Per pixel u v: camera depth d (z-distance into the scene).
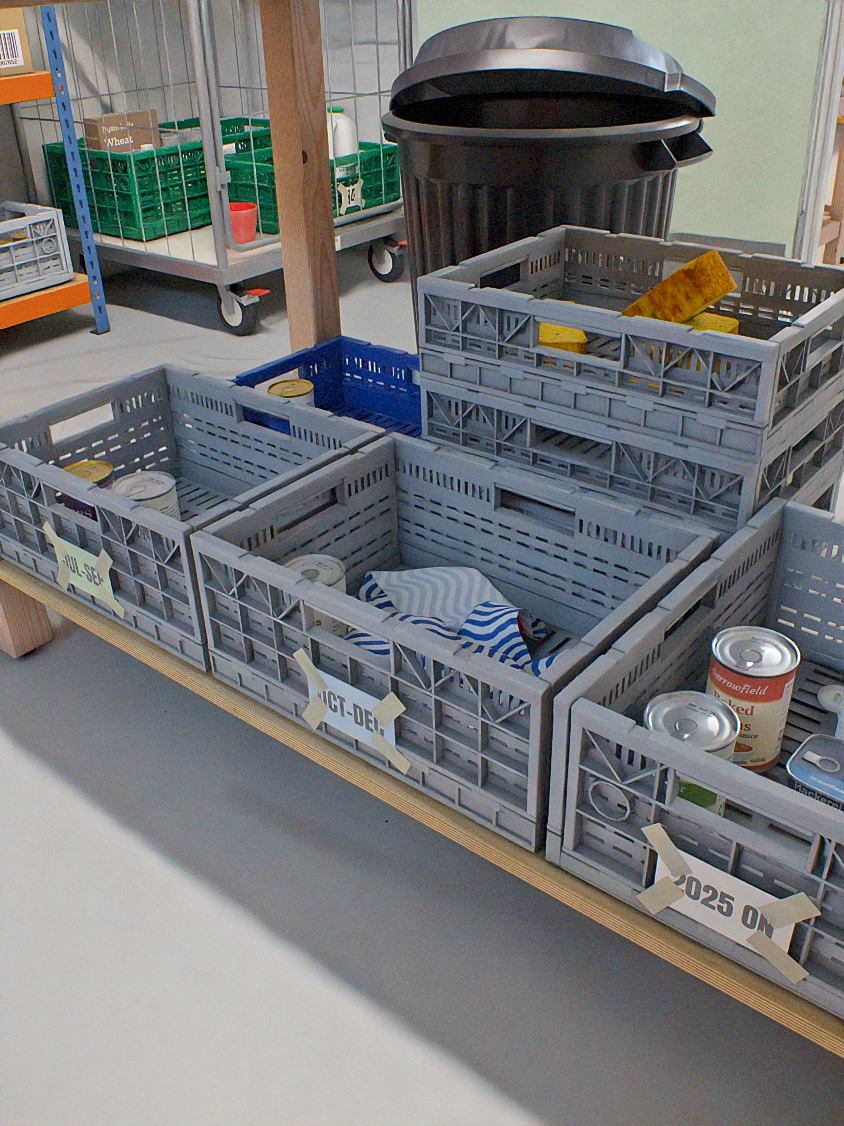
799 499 1.095
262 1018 0.908
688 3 2.181
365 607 0.863
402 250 2.847
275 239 2.473
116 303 2.833
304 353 1.584
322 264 1.584
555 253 1.286
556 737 0.769
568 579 1.082
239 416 1.336
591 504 1.020
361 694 0.905
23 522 1.235
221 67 3.165
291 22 1.391
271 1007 0.918
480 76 1.782
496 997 0.920
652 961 0.947
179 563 1.036
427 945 0.972
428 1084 0.849
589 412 1.043
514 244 1.220
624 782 0.745
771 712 0.877
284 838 1.097
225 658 1.036
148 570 1.084
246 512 1.022
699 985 0.923
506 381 1.095
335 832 1.102
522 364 1.071
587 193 1.470
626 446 1.040
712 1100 0.827
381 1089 0.847
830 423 1.115
